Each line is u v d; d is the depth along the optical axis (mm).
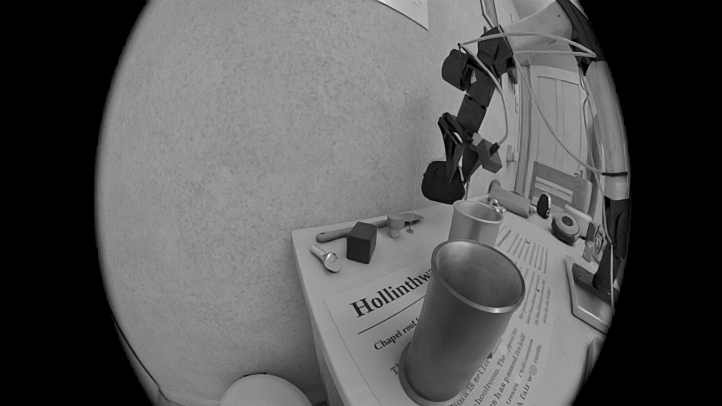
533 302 141
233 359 304
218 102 207
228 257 270
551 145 1082
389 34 323
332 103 310
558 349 62
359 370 111
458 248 109
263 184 283
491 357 101
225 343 287
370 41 309
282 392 265
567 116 806
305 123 295
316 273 215
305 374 444
